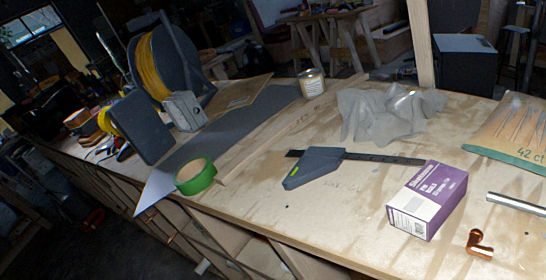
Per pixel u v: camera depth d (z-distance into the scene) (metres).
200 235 0.959
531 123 0.504
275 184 0.507
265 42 3.221
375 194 0.480
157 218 1.138
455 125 0.596
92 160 0.690
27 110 0.780
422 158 0.530
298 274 0.693
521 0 2.477
